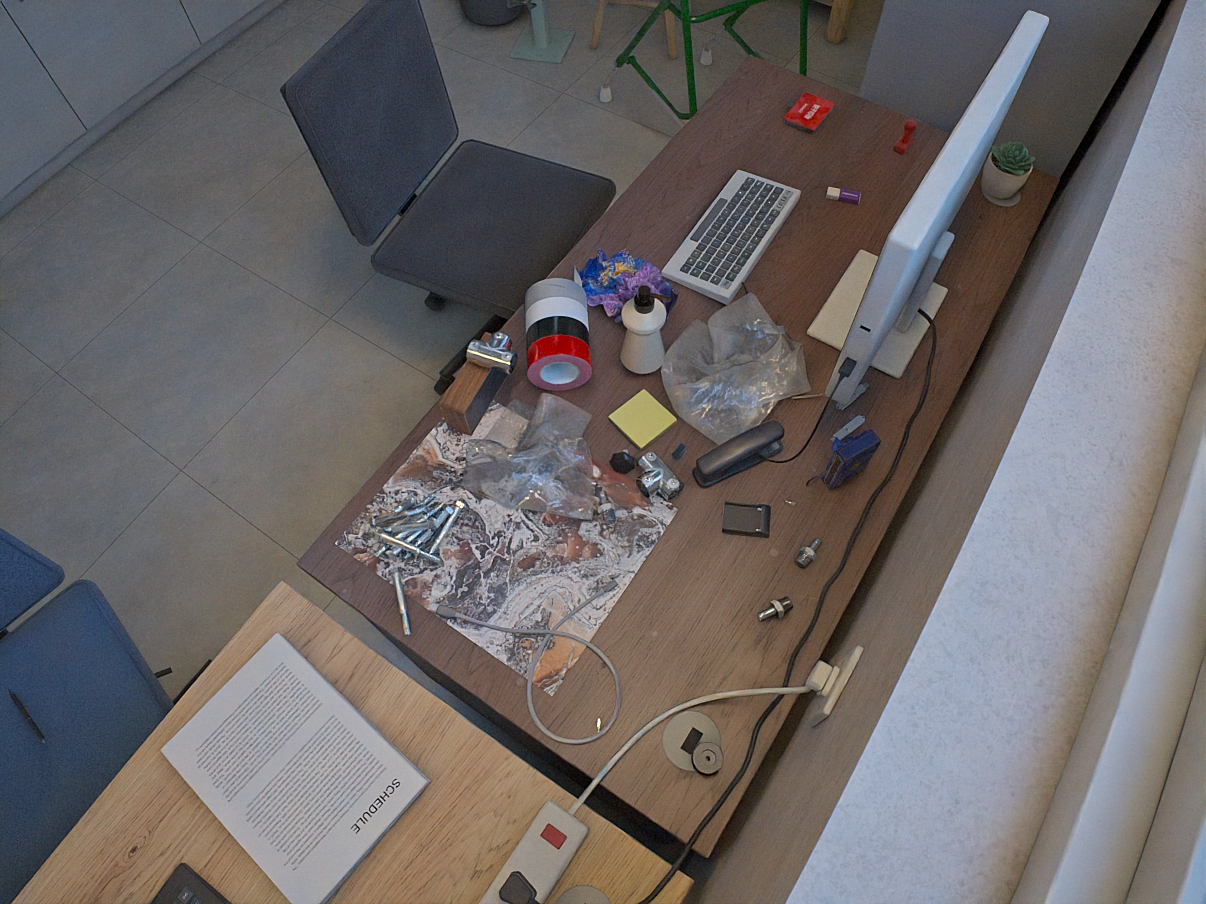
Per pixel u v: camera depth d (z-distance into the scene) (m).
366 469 2.023
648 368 1.239
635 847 0.933
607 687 1.028
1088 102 1.348
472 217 1.806
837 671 0.844
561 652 1.051
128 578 1.896
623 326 1.295
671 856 1.568
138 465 2.051
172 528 1.958
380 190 1.713
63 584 1.892
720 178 1.472
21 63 2.328
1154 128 0.845
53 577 1.370
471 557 1.120
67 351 2.249
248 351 2.220
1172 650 0.516
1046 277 1.034
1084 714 0.542
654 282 1.320
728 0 2.973
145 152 2.668
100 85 2.593
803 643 1.040
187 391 2.161
